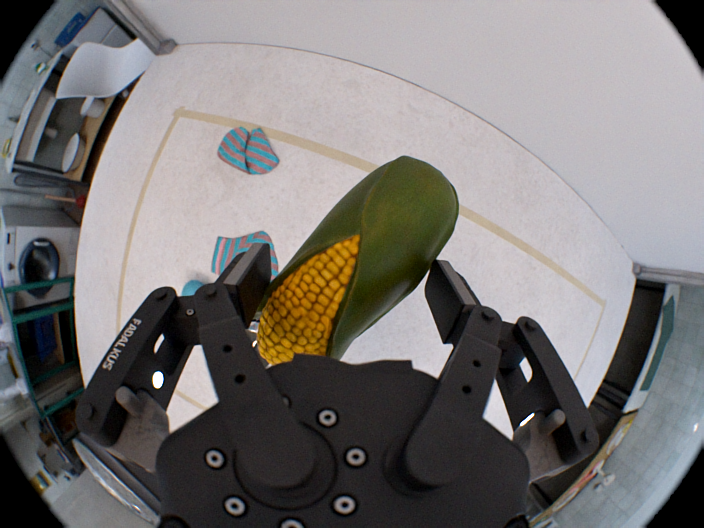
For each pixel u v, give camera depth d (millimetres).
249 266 87
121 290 398
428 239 107
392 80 406
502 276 440
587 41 102
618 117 167
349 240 98
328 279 95
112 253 391
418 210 103
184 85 378
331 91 402
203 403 423
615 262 467
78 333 390
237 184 404
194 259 407
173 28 284
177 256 404
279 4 250
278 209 411
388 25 269
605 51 91
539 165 432
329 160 411
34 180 508
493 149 424
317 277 96
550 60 182
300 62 393
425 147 418
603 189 349
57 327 808
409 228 100
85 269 385
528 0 108
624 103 135
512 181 430
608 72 117
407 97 410
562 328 460
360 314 97
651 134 123
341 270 96
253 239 387
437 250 117
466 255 433
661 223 233
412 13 226
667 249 259
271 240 412
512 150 427
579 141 291
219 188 402
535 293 448
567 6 75
